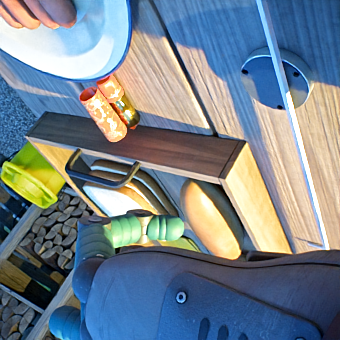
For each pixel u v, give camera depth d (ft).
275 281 0.344
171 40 1.157
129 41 1.089
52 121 1.827
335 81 0.953
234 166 1.268
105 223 0.586
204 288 0.365
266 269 0.359
